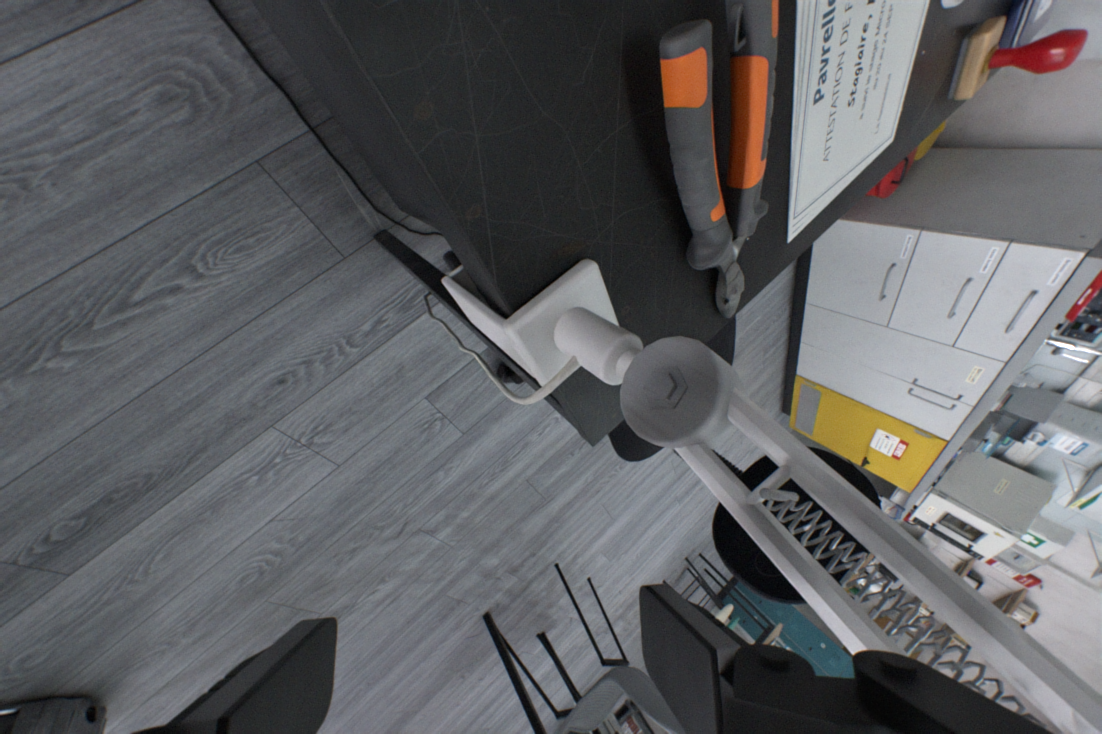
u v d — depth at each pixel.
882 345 1.724
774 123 0.228
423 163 0.132
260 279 0.692
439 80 0.124
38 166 0.503
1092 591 2.380
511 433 1.254
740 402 0.124
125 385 0.652
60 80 0.484
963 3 0.290
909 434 1.927
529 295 0.183
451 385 1.033
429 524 1.227
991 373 1.445
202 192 0.600
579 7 0.138
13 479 0.625
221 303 0.676
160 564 0.814
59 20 0.465
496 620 1.765
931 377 1.643
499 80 0.134
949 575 0.085
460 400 1.074
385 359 0.894
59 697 0.819
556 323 0.185
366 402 0.916
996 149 1.430
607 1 0.143
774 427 0.116
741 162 0.203
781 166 0.252
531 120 0.147
